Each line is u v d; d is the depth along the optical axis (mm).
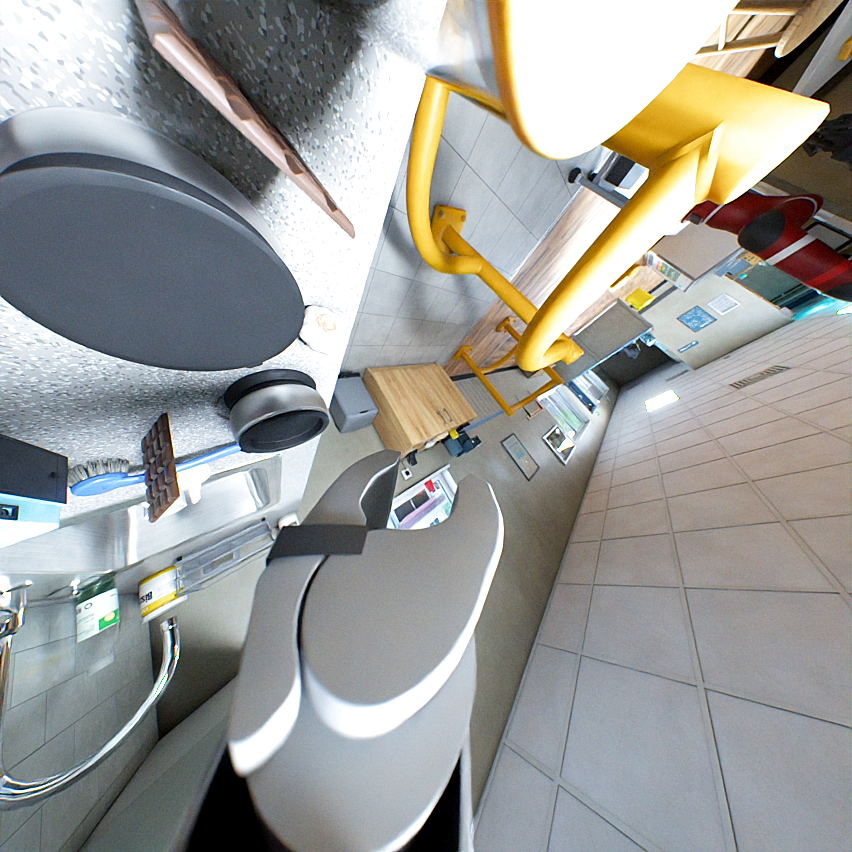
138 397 238
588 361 5704
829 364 2691
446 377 2480
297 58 126
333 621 53
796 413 2247
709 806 760
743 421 2657
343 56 134
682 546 1671
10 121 90
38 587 446
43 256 94
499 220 1376
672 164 274
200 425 319
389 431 1878
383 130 169
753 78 1527
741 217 990
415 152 590
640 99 66
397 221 1055
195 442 343
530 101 52
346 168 175
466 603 63
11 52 92
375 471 116
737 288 5383
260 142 75
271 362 294
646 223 308
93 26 95
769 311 5139
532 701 1333
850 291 781
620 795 877
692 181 269
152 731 761
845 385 2210
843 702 788
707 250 2860
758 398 2926
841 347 2877
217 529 745
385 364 2065
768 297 6224
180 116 122
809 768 723
